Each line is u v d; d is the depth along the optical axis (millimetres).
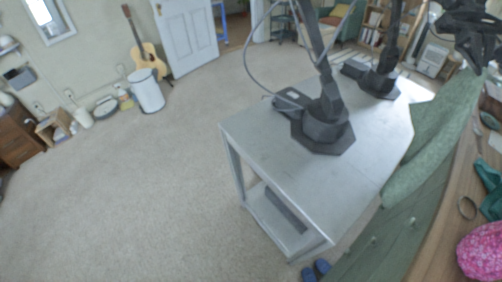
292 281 824
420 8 1909
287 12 3068
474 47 201
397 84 738
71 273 776
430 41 2212
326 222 362
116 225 1031
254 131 558
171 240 986
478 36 192
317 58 372
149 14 1819
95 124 1784
